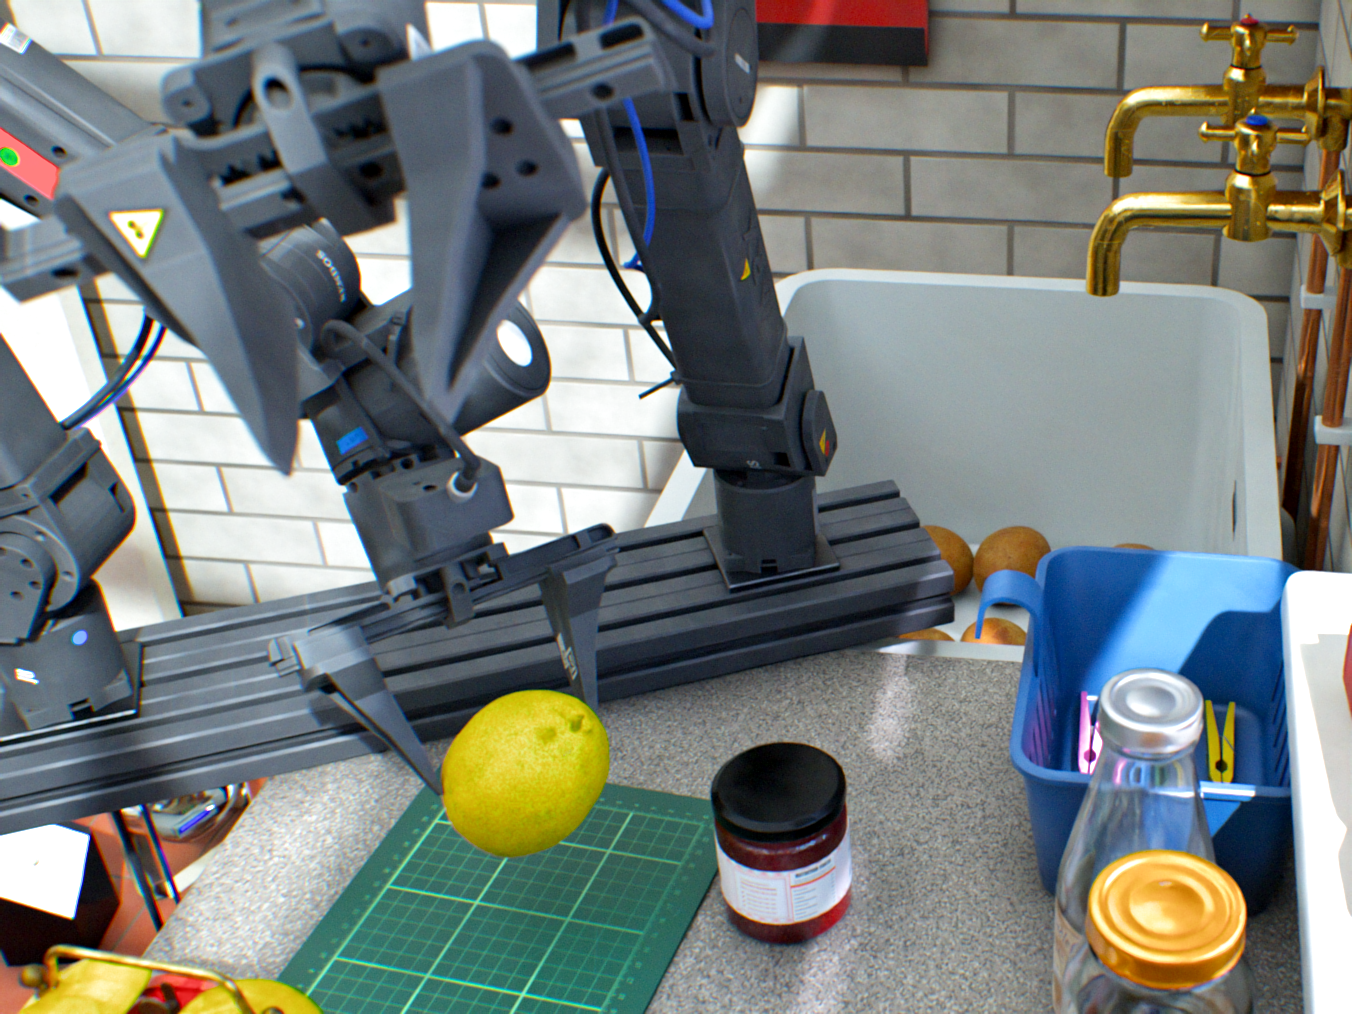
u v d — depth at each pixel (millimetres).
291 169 394
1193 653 959
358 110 401
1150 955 603
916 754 943
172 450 2114
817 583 1023
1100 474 1634
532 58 412
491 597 813
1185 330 1548
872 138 1781
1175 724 666
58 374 1880
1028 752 820
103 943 2032
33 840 1992
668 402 1990
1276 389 1887
